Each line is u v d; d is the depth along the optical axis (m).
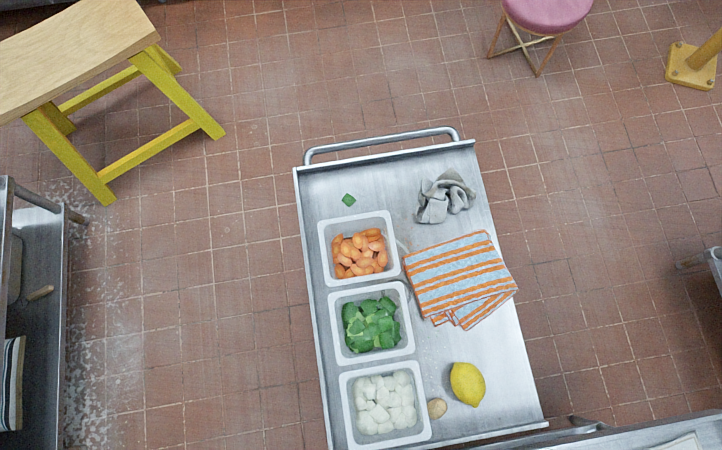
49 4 2.241
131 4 1.661
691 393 1.854
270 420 1.833
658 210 2.084
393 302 1.082
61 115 2.059
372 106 2.249
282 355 1.906
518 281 1.992
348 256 1.101
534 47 2.346
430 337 1.092
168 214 2.091
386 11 2.416
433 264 1.110
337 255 1.117
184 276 2.007
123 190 2.127
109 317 1.956
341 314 1.075
